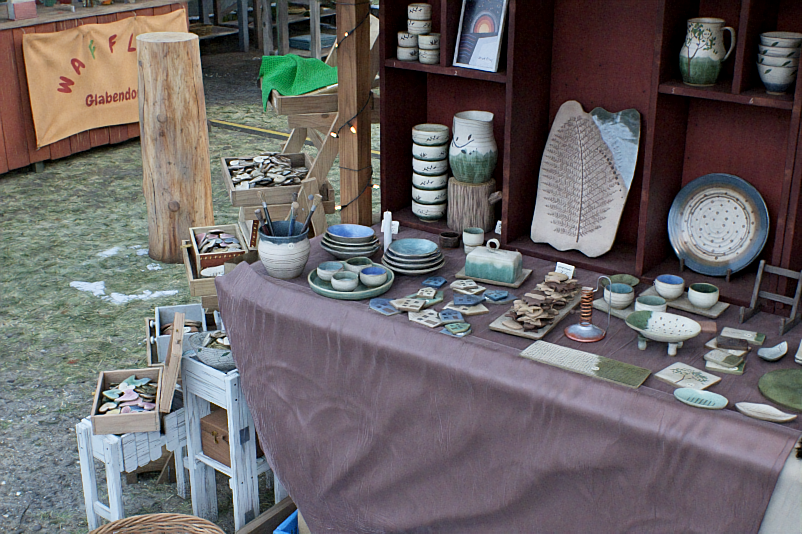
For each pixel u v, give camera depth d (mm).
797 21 2515
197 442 3053
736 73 2425
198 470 3083
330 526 2734
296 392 2680
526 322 2444
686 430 2080
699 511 2102
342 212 3096
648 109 2787
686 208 2754
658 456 2125
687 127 2749
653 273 2734
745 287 2648
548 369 2265
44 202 5999
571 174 2878
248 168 3334
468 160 2932
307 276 2764
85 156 6871
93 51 6576
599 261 2813
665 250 2811
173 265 5107
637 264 2711
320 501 2721
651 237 2712
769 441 2003
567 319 2513
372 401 2541
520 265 2731
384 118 3046
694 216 2748
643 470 2156
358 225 2909
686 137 2758
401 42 2951
